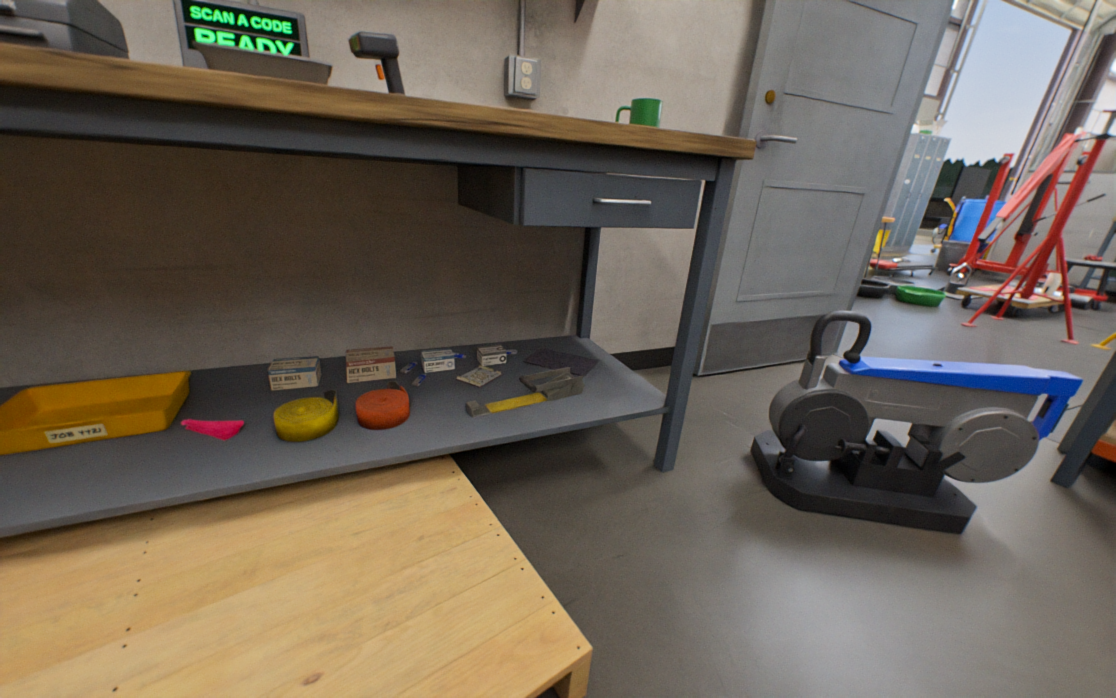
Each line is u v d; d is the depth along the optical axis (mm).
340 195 1278
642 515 1120
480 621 705
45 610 680
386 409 1025
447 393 1221
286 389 1187
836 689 752
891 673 783
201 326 1261
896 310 3391
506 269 1567
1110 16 7797
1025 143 8940
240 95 587
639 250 1763
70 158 1031
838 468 1261
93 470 841
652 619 853
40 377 1159
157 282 1183
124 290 1161
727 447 1440
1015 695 760
